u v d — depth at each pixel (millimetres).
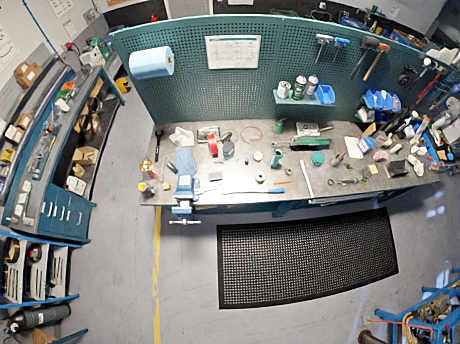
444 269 1523
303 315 1540
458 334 502
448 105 2367
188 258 1839
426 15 2045
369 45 771
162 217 2036
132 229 1961
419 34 2518
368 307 1497
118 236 1914
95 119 2365
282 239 1918
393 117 1335
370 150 1395
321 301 1595
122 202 2105
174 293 1662
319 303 1587
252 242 1920
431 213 1940
